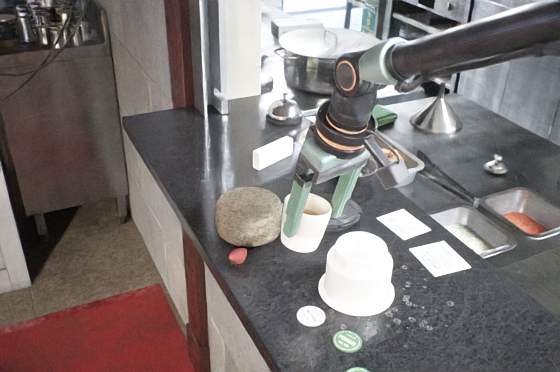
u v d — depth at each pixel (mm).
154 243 2419
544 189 1395
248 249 921
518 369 726
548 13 413
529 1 3128
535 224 1369
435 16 4825
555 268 1127
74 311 2253
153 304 2297
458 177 1435
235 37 1365
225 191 1067
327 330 775
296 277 866
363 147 664
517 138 1628
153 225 2354
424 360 735
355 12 6123
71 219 2787
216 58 1302
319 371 716
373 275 782
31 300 2307
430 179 1404
